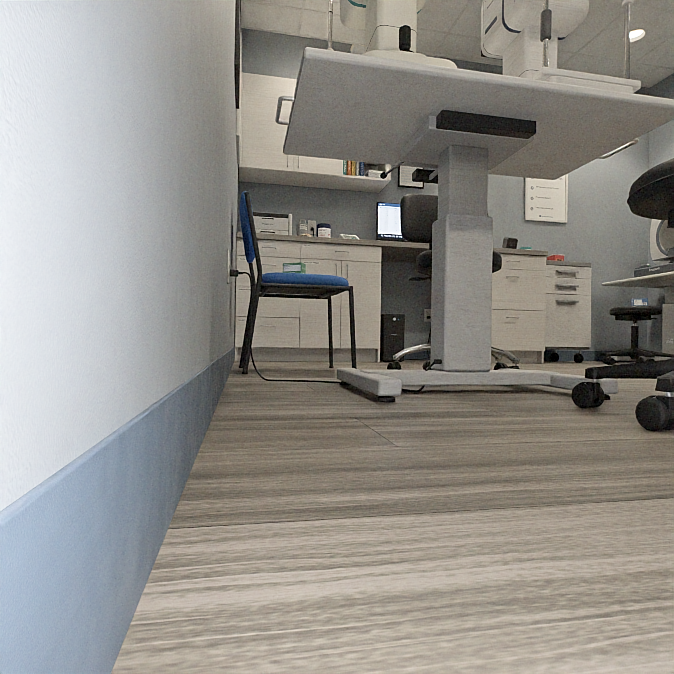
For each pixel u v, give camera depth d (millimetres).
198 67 542
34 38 123
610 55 4153
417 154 1435
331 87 1157
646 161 4643
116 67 201
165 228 334
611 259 4555
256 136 3548
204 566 289
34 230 125
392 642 219
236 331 3248
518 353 3772
